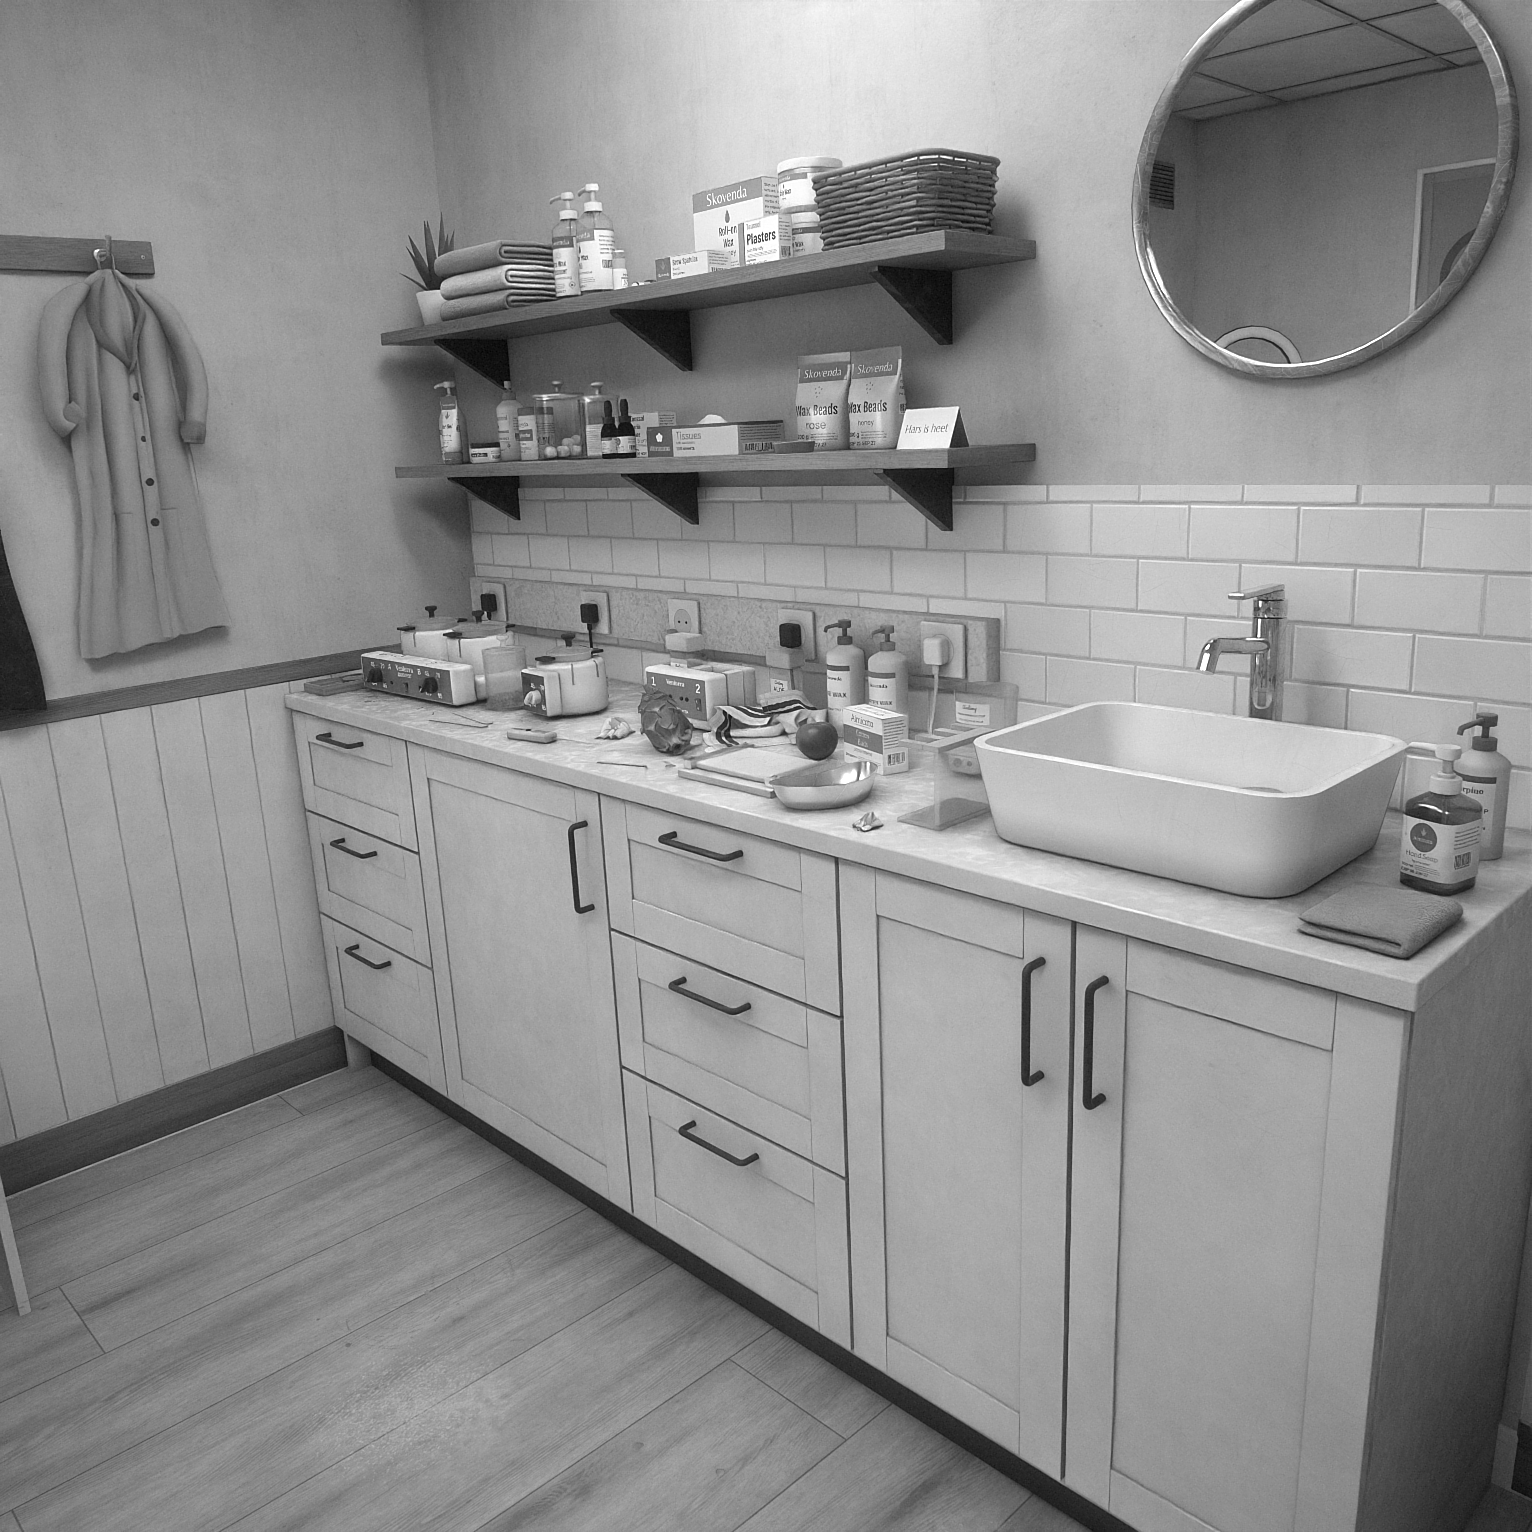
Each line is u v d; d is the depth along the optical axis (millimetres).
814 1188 1813
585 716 2388
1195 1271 1378
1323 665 1635
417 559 2957
